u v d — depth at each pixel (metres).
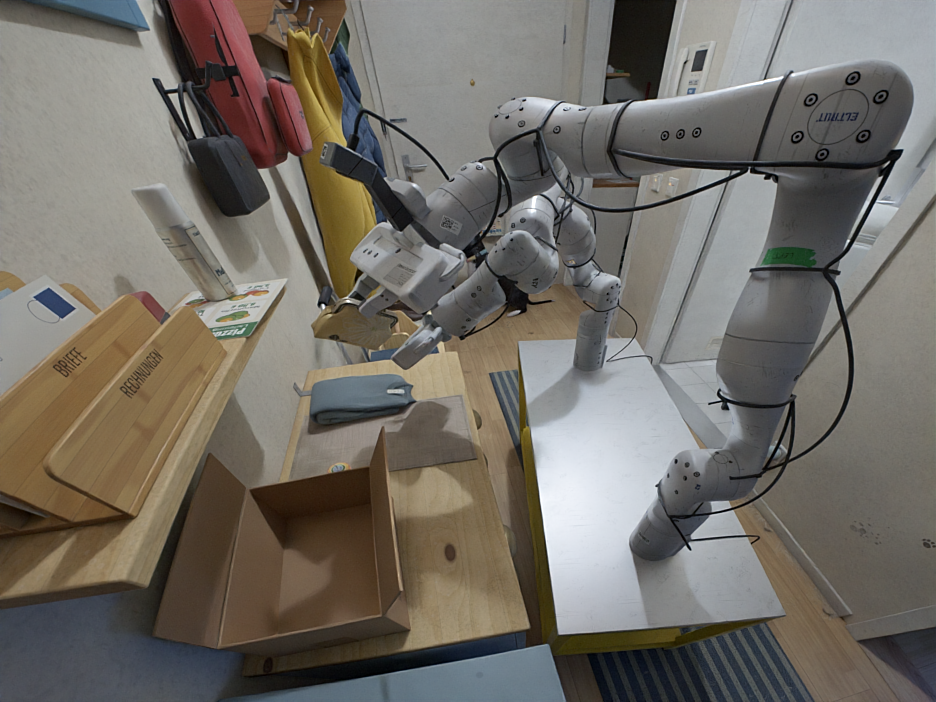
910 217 0.755
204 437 0.290
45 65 0.290
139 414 0.238
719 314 2.008
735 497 0.485
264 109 0.592
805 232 0.311
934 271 0.756
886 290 0.868
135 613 0.328
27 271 0.276
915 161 1.383
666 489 0.544
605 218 2.788
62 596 0.195
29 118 0.277
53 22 0.295
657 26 2.228
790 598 1.279
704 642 1.185
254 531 0.498
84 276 0.332
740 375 0.378
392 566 0.358
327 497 0.577
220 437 0.524
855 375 1.012
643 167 0.323
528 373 1.149
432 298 0.386
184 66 0.512
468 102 1.957
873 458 1.018
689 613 0.646
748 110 0.244
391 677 0.413
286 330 0.828
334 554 0.559
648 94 2.567
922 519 0.916
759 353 0.354
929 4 0.919
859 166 0.230
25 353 0.222
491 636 0.484
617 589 0.680
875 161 0.231
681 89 1.264
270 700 0.394
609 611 0.653
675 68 1.214
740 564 0.707
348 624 0.391
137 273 0.404
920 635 1.167
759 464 0.451
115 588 0.199
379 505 0.441
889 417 0.947
